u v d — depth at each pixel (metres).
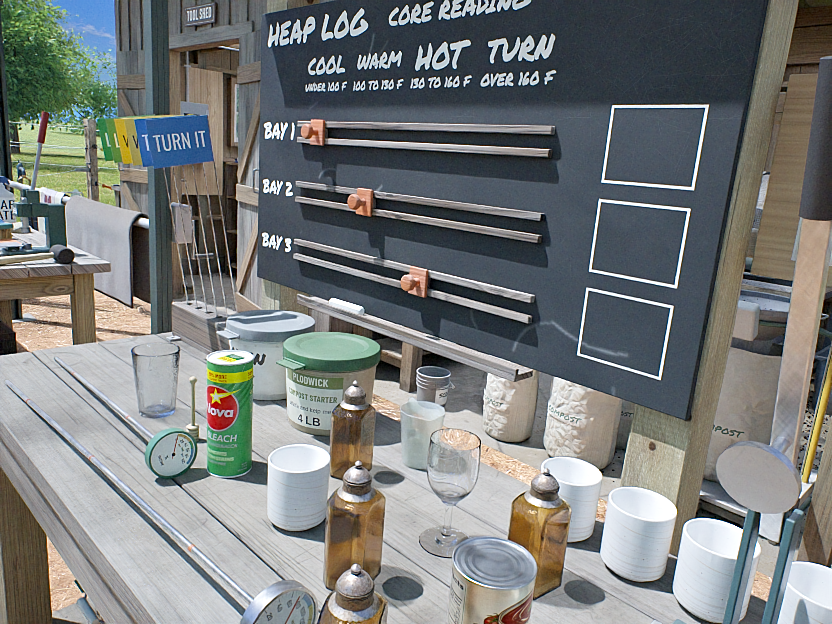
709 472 2.695
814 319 0.490
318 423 1.091
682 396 0.861
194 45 4.713
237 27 4.237
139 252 2.994
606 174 0.903
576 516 0.818
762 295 2.811
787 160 0.821
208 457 0.940
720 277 0.825
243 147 4.246
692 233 0.827
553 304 0.990
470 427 3.310
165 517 0.826
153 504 0.854
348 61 1.267
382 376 3.982
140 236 2.965
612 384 0.933
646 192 0.864
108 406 1.153
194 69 6.095
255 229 4.093
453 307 1.141
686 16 0.802
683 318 0.848
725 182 0.791
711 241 0.811
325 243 1.389
